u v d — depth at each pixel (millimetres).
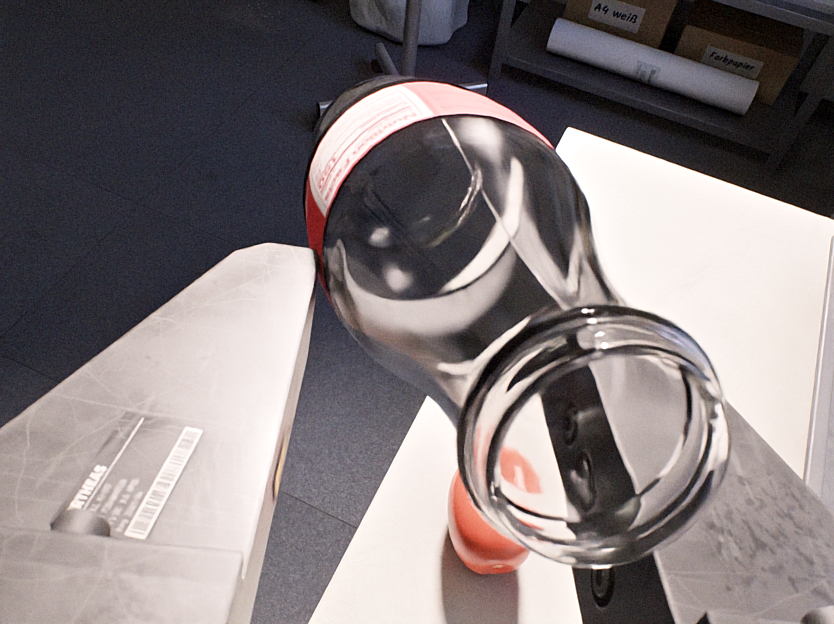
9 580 64
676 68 2047
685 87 2059
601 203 622
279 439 98
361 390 1527
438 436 471
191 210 1795
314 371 1545
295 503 1364
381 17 2234
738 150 2146
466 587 414
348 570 414
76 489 80
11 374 1474
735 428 113
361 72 2208
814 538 96
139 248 1706
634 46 2076
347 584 409
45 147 1883
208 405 95
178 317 109
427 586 412
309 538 1326
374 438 1461
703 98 2062
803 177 2097
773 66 2043
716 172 2074
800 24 1761
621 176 646
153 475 84
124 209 1777
